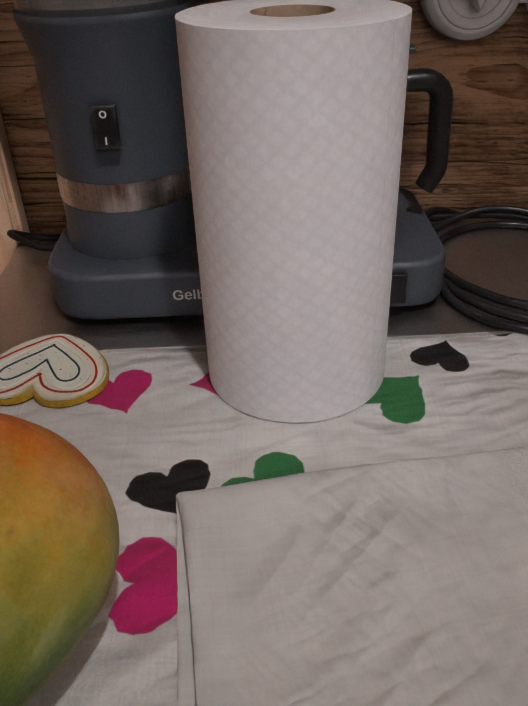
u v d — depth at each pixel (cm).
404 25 33.2
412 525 35.7
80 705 28.6
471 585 32.5
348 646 30.1
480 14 57.1
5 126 63.3
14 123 63.2
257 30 30.7
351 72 32.0
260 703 28.0
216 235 38.2
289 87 31.9
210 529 35.2
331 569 33.5
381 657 29.6
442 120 53.1
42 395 45.4
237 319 40.4
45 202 67.9
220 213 37.1
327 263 37.2
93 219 52.4
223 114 33.7
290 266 37.1
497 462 38.9
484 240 65.0
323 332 39.7
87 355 49.0
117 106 47.3
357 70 32.1
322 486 37.5
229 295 39.8
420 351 49.7
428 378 47.0
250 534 35.4
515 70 62.3
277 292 38.2
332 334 40.0
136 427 43.7
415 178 68.1
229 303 40.2
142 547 35.6
